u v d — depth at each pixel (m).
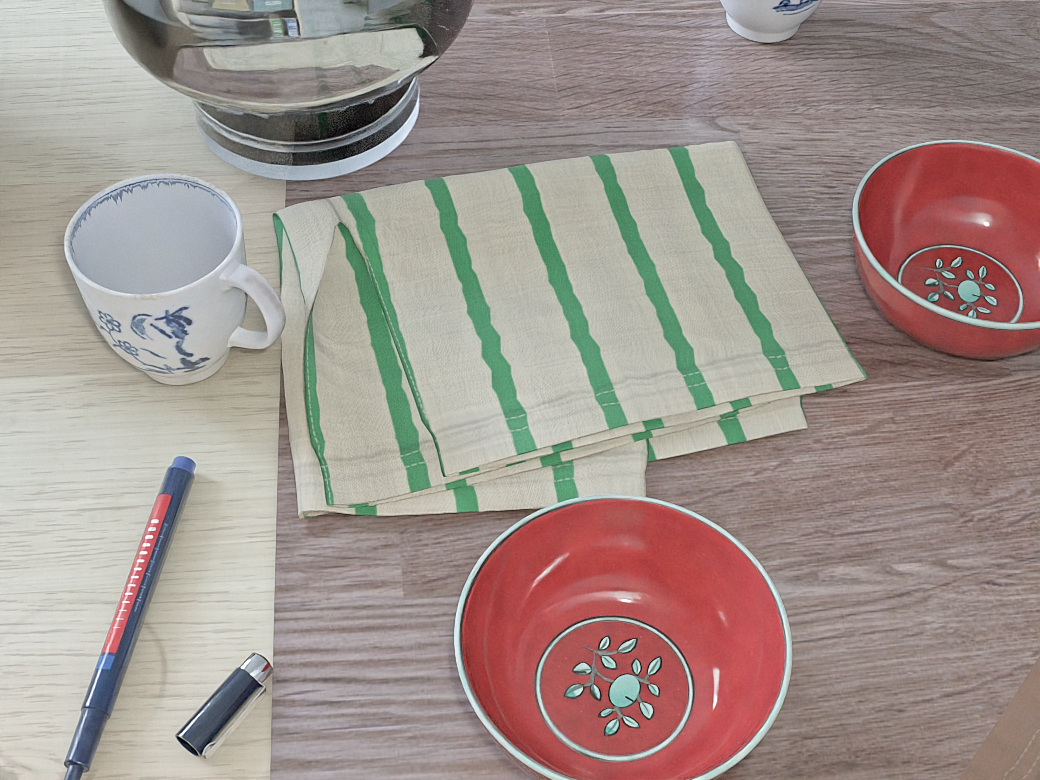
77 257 0.483
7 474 0.491
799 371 0.520
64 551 0.472
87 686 0.440
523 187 0.564
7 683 0.440
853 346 0.534
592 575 0.447
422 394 0.503
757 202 0.577
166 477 0.480
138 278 0.522
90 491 0.487
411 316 0.527
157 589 0.463
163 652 0.448
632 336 0.523
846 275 0.558
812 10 0.635
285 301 0.532
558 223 0.557
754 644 0.421
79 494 0.486
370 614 0.456
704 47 0.649
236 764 0.425
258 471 0.494
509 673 0.428
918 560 0.473
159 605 0.459
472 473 0.484
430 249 0.548
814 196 0.586
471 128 0.609
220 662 0.447
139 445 0.500
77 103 0.619
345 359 0.515
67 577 0.465
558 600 0.445
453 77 0.631
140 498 0.486
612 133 0.609
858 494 0.490
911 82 0.636
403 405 0.503
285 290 0.536
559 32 0.654
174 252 0.522
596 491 0.485
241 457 0.498
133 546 0.473
